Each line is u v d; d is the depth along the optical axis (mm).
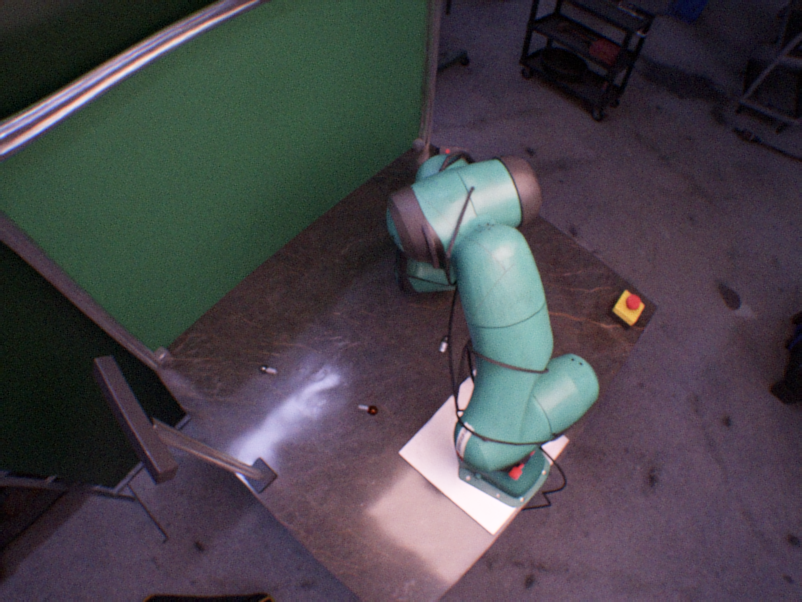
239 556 1605
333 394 1036
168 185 779
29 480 1057
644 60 3339
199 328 1107
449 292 1161
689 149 2768
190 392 1029
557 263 1206
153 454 410
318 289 1162
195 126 739
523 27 3441
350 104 1039
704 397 1916
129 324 916
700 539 1595
